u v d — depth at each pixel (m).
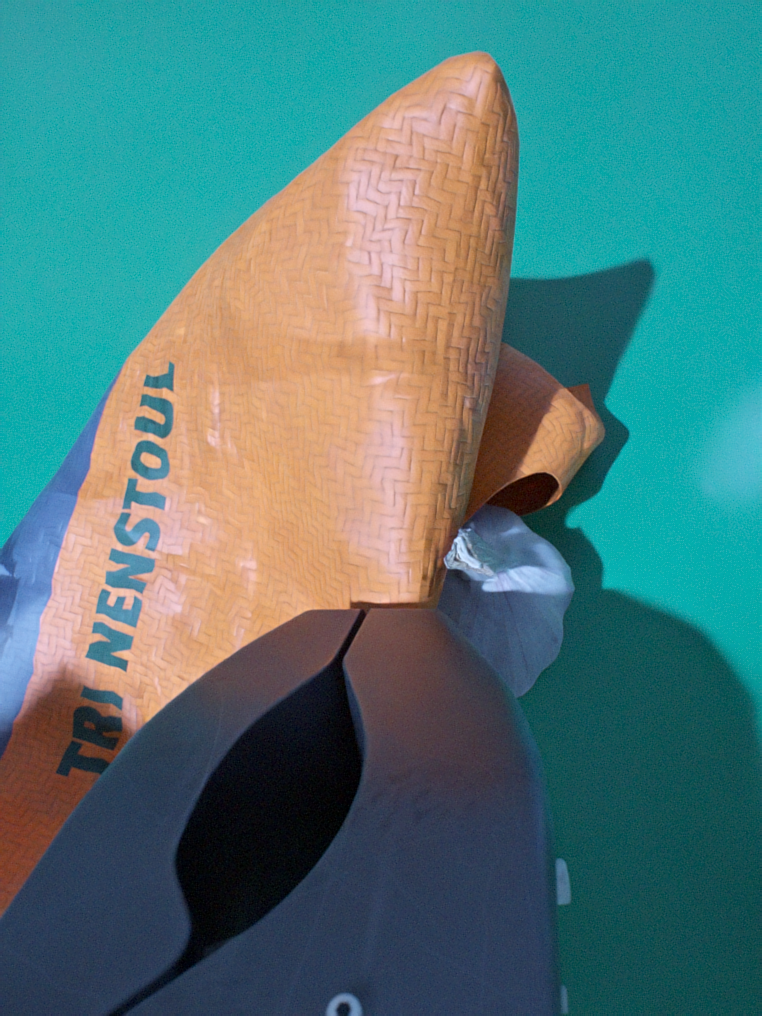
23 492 0.272
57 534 0.222
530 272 0.278
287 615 0.185
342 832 0.086
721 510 0.227
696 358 0.251
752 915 0.182
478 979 0.069
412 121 0.143
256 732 0.108
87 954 0.076
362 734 0.112
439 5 0.355
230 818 0.103
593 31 0.330
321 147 0.326
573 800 0.199
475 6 0.351
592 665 0.214
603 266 0.274
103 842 0.089
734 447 0.235
